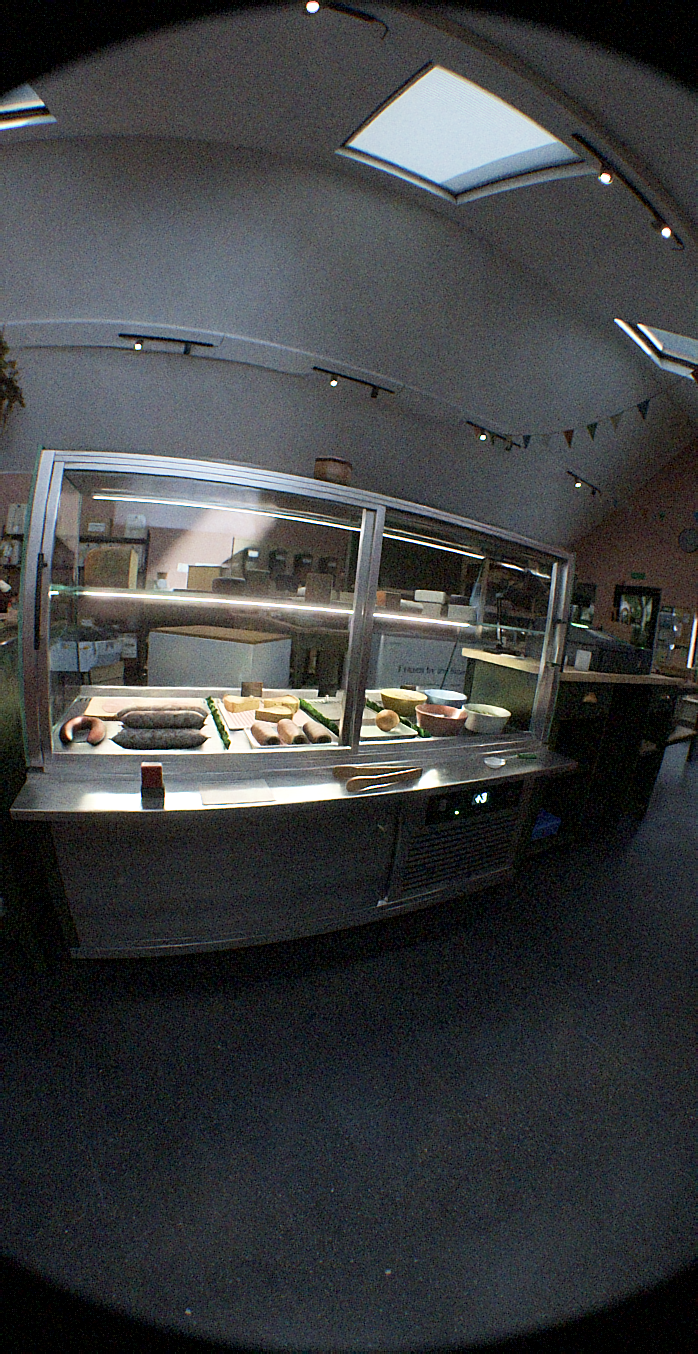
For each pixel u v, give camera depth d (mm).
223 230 2184
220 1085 621
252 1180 392
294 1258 218
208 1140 468
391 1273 190
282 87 658
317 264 2703
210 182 1683
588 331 3424
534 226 1877
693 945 1046
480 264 2763
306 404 4261
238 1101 588
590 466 5603
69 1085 482
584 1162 388
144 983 870
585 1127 485
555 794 1890
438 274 2890
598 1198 279
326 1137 525
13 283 1833
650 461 5461
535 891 1500
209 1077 636
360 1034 833
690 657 5490
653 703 1877
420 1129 552
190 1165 394
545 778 1531
